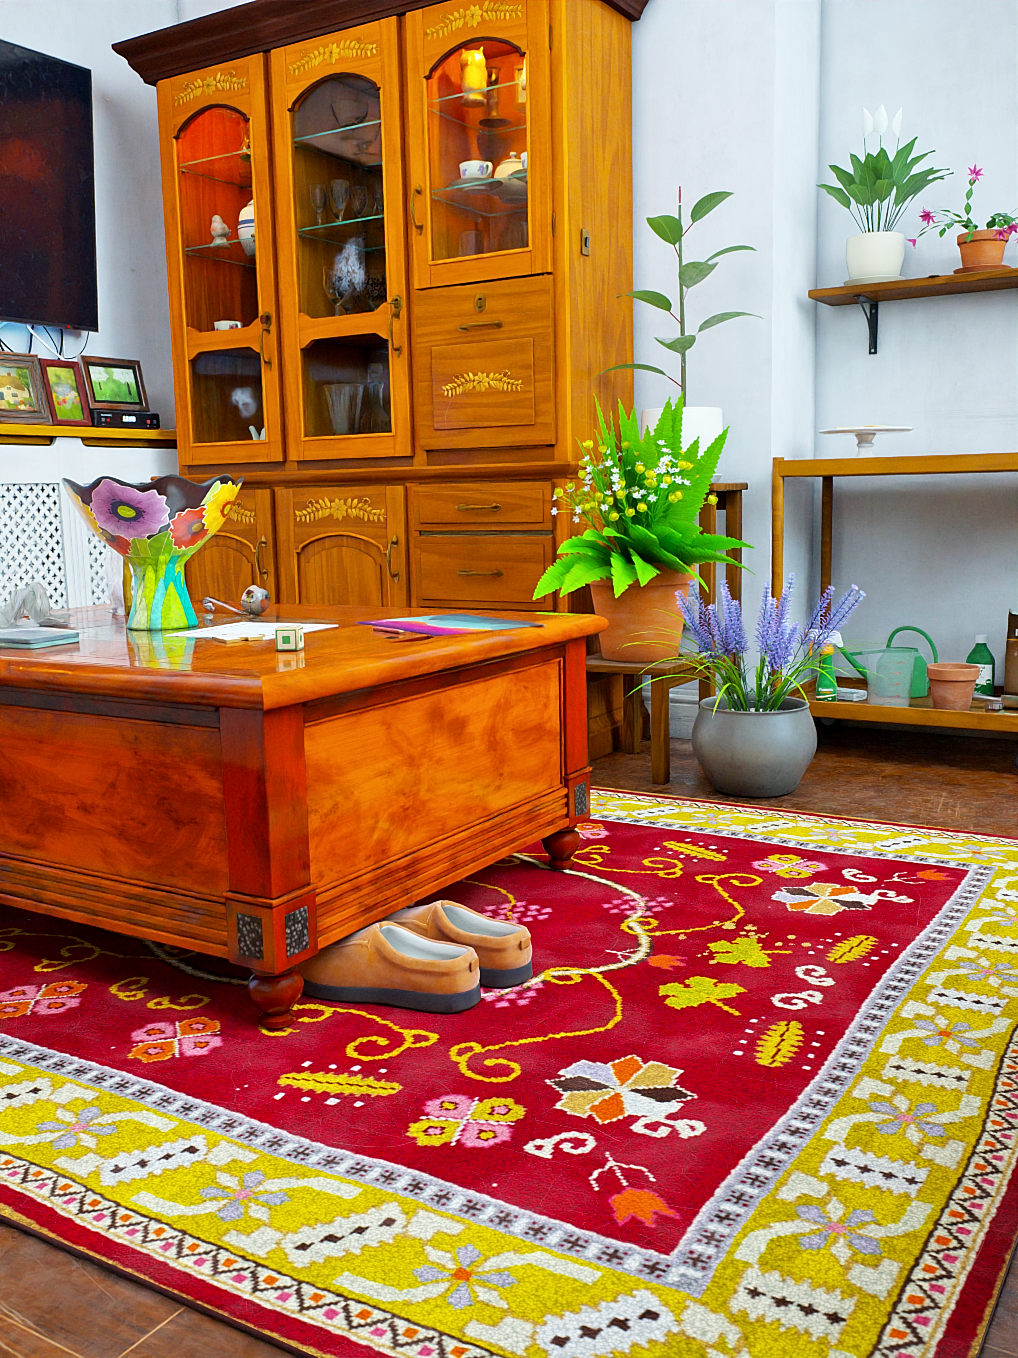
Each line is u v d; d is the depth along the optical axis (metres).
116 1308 1.066
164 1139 1.330
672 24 3.198
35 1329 1.042
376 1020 1.618
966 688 3.007
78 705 1.685
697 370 3.290
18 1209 1.204
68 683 1.641
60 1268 1.124
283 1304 1.054
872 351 3.387
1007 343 3.211
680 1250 1.116
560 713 2.162
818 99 3.369
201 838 1.608
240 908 1.564
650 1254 1.111
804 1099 1.385
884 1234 1.133
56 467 3.533
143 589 2.116
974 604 3.342
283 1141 1.320
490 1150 1.292
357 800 1.692
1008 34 3.113
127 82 3.911
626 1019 1.604
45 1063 1.516
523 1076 1.454
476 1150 1.293
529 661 2.046
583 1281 1.075
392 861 1.760
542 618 2.151
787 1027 1.570
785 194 3.194
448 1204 1.196
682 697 3.423
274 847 1.535
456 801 1.902
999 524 3.282
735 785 2.750
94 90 3.806
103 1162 1.286
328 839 1.643
